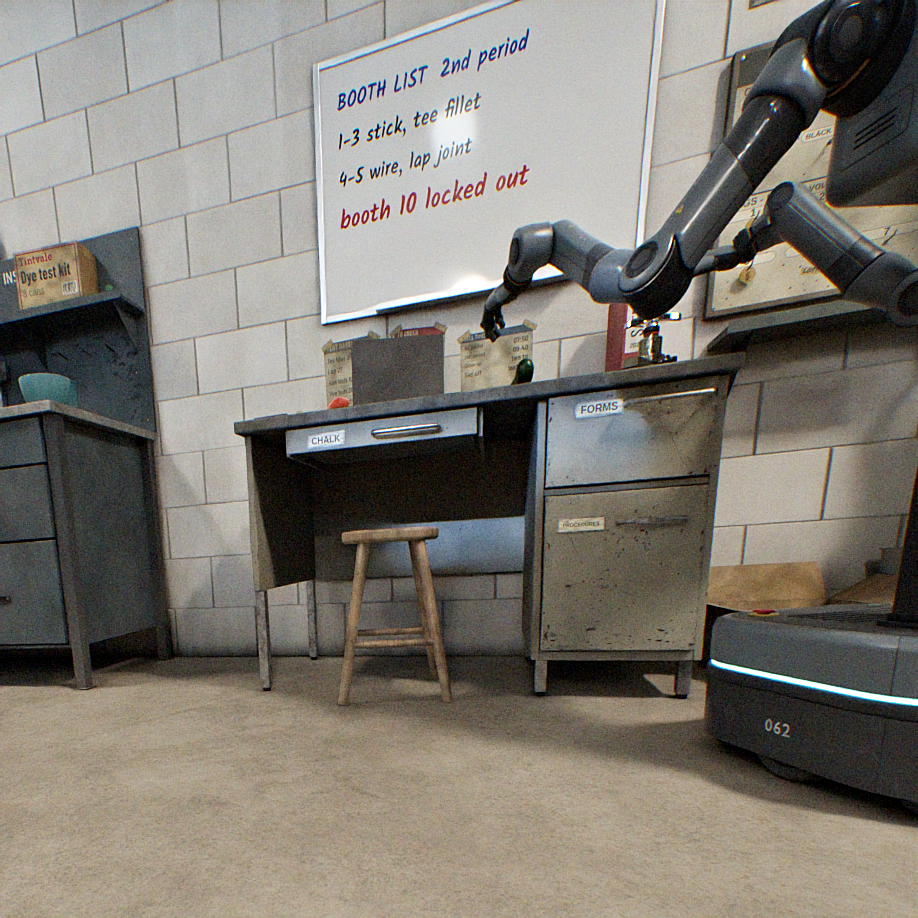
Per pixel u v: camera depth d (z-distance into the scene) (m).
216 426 2.547
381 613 2.496
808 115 0.915
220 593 2.703
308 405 2.410
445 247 2.135
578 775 1.155
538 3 1.924
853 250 1.219
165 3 2.272
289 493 2.175
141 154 2.408
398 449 1.887
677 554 1.525
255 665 2.497
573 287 2.052
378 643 1.754
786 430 1.957
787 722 1.041
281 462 2.088
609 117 1.925
